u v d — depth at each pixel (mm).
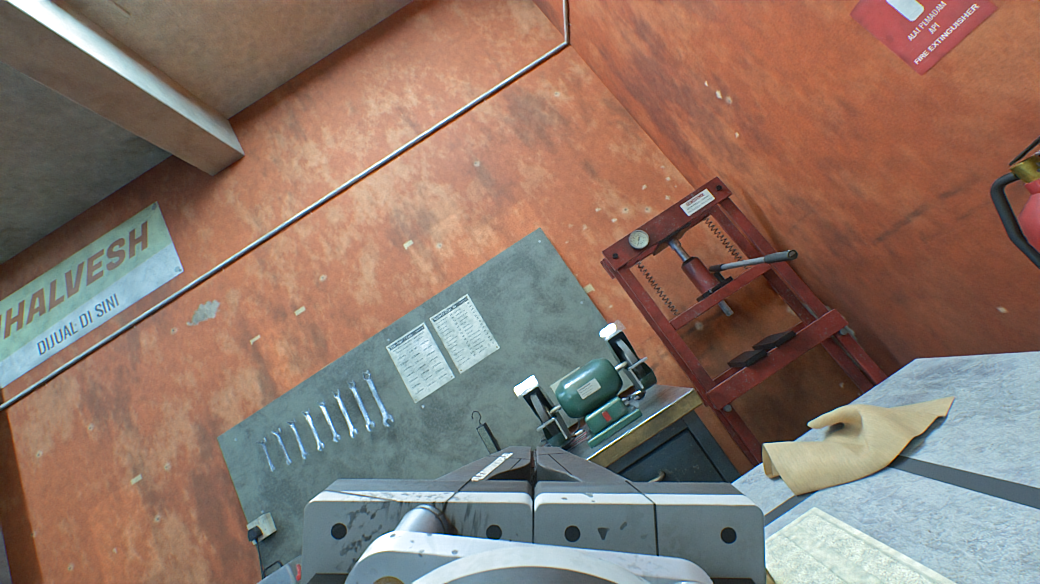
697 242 1736
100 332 2038
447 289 1795
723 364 1612
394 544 56
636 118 1885
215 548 1716
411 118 2079
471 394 1676
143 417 1899
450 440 1645
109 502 1826
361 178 2037
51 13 1421
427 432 1664
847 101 942
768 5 978
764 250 1401
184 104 1894
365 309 1872
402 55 2180
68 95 1548
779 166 1254
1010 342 930
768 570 485
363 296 1889
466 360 1710
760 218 1491
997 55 670
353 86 2176
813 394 1544
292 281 1957
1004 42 654
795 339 1306
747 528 71
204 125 1949
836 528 481
